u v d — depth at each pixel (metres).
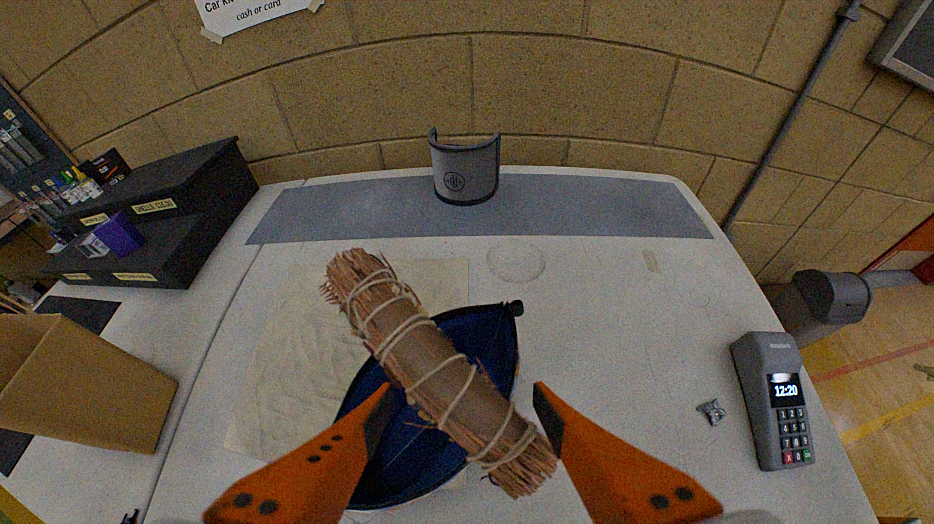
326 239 0.459
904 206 0.582
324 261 0.428
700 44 0.399
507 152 0.647
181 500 0.189
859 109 0.391
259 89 0.491
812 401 0.229
